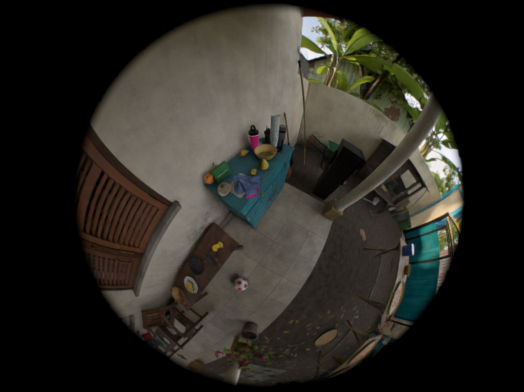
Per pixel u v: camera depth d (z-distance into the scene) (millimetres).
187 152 402
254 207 773
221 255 722
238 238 1217
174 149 314
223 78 234
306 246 1167
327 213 1286
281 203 1502
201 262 618
